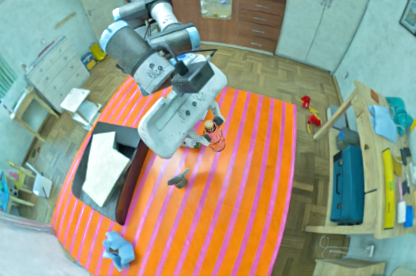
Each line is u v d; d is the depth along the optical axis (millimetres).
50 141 1527
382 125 493
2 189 587
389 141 486
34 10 738
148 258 363
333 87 1750
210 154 535
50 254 245
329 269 573
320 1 1088
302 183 1172
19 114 995
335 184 893
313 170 1218
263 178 482
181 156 536
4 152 885
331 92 1699
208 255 371
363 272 331
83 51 2123
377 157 459
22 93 1132
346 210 665
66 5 1266
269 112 611
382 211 332
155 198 464
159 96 685
